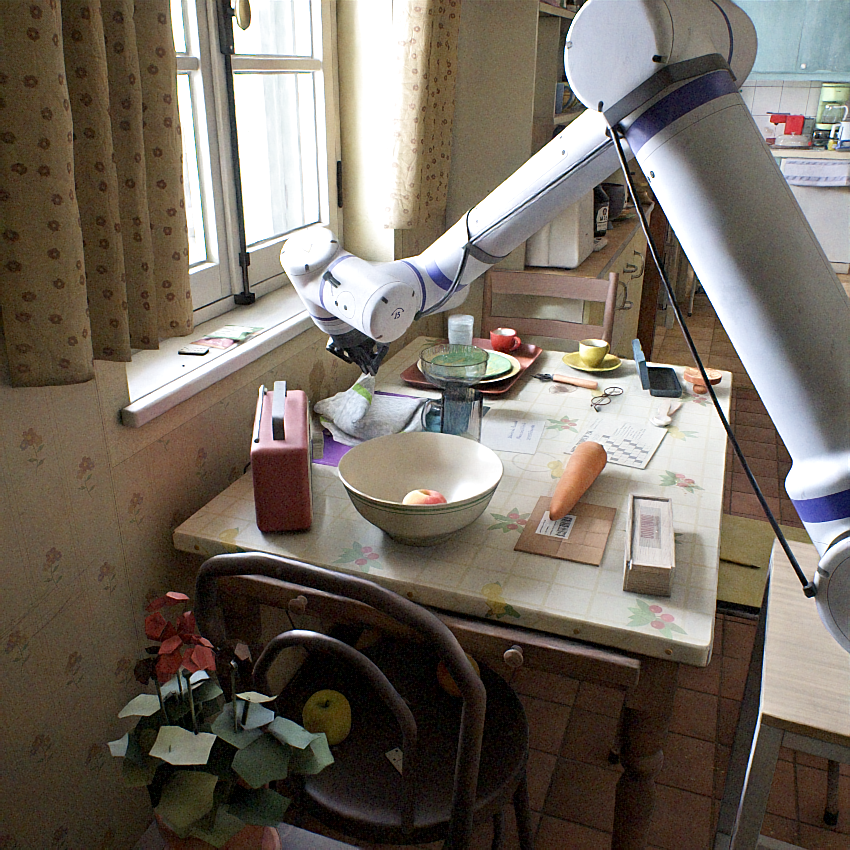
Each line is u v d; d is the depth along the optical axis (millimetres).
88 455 1172
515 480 1447
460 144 2375
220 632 1105
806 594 835
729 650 2194
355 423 1558
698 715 1972
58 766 1207
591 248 2586
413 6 1826
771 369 832
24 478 1066
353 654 973
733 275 829
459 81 2311
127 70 999
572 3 3110
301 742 863
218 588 1258
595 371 1928
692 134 821
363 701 1367
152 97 1062
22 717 1124
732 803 1480
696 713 1978
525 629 1124
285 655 1872
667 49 798
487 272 2353
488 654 1235
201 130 1554
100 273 1051
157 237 1140
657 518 1236
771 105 6504
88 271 1052
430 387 1844
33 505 1087
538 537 1263
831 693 972
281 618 1826
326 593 1191
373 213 2115
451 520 1169
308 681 1405
